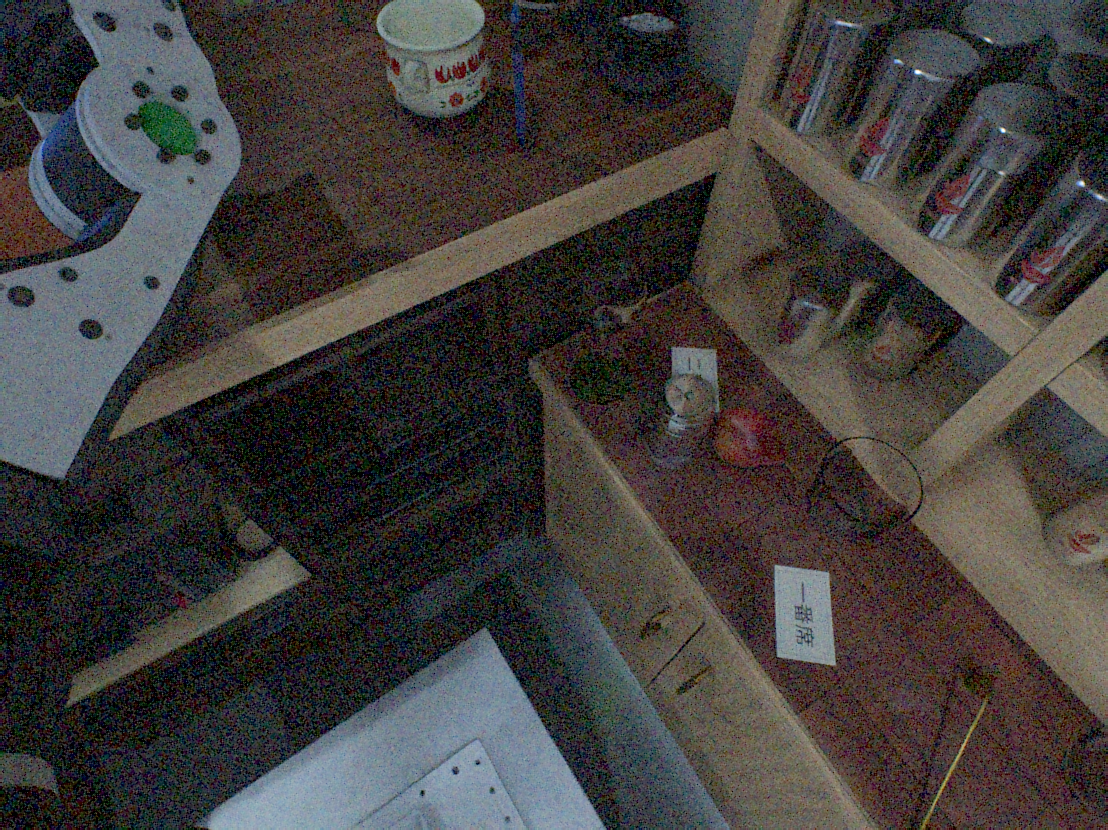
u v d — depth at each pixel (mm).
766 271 883
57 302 228
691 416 633
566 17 787
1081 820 554
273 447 814
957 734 588
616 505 820
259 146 663
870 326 834
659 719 1246
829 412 768
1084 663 623
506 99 702
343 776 787
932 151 589
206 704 1151
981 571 669
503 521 1252
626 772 1201
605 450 738
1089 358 475
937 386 786
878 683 611
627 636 1122
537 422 1005
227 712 1254
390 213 612
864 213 575
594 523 962
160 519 695
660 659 988
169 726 1137
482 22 618
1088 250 439
